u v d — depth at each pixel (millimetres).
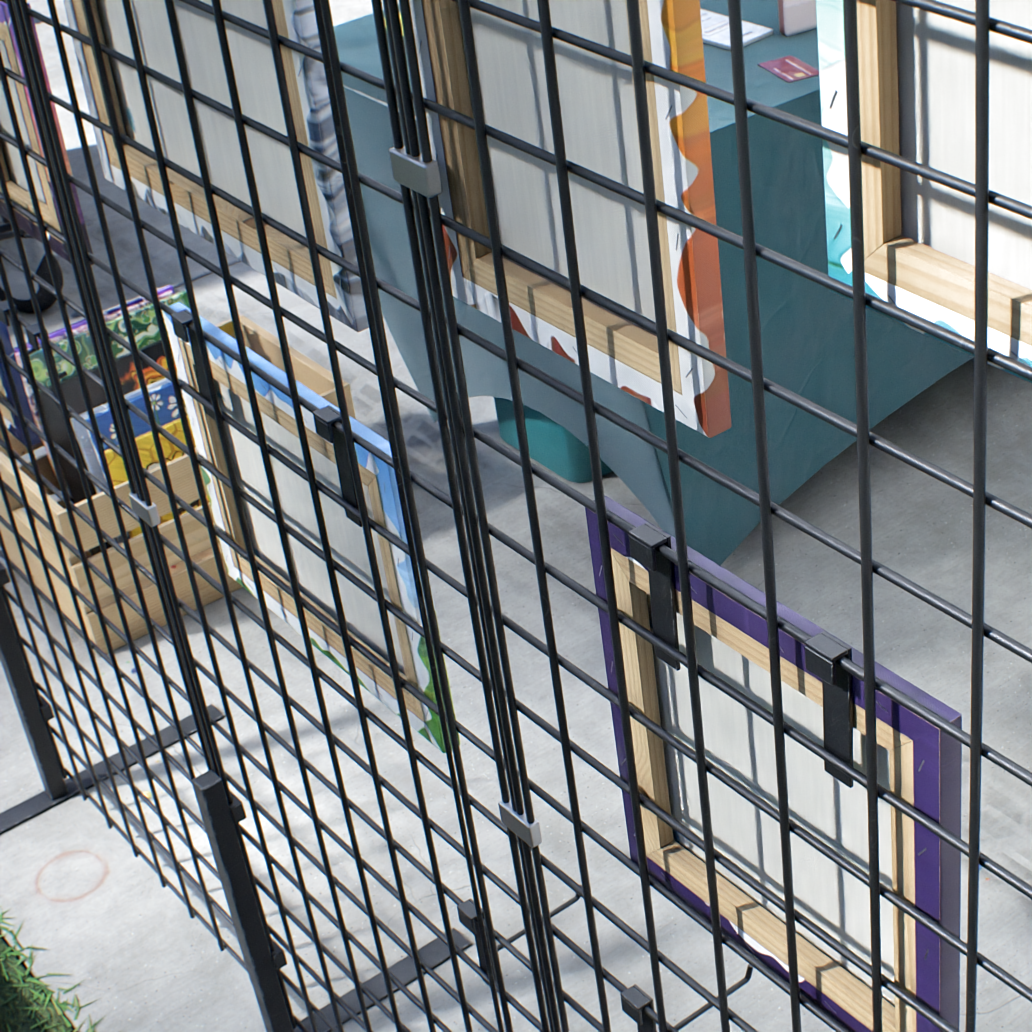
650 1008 1479
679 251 1046
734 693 1176
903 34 871
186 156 1545
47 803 2685
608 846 1406
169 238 1572
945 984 1159
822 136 899
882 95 878
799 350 2881
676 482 1115
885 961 1228
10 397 2167
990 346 890
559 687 1346
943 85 866
